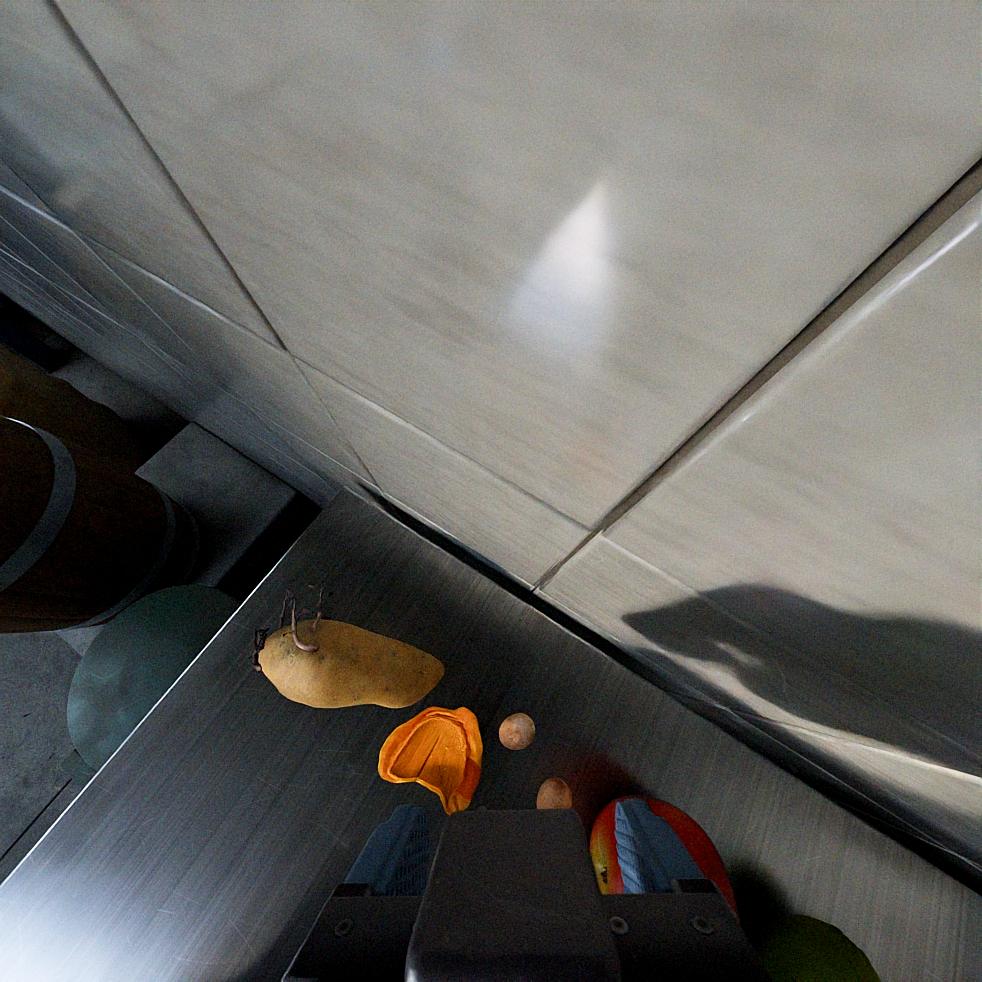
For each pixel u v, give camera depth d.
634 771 0.250
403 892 0.112
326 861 0.228
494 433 0.112
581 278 0.056
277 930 0.216
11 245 0.329
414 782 0.244
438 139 0.051
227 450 1.063
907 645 0.085
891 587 0.073
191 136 0.079
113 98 0.084
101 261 0.203
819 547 0.075
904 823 0.233
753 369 0.053
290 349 0.151
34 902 0.217
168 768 0.243
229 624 0.277
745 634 0.131
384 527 0.308
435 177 0.056
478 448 0.128
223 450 1.062
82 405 1.109
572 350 0.069
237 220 0.095
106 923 0.215
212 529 0.975
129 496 0.742
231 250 0.110
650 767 0.251
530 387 0.085
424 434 0.148
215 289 0.143
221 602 0.690
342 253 0.083
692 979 0.066
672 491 0.087
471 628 0.281
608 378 0.069
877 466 0.054
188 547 0.897
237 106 0.066
